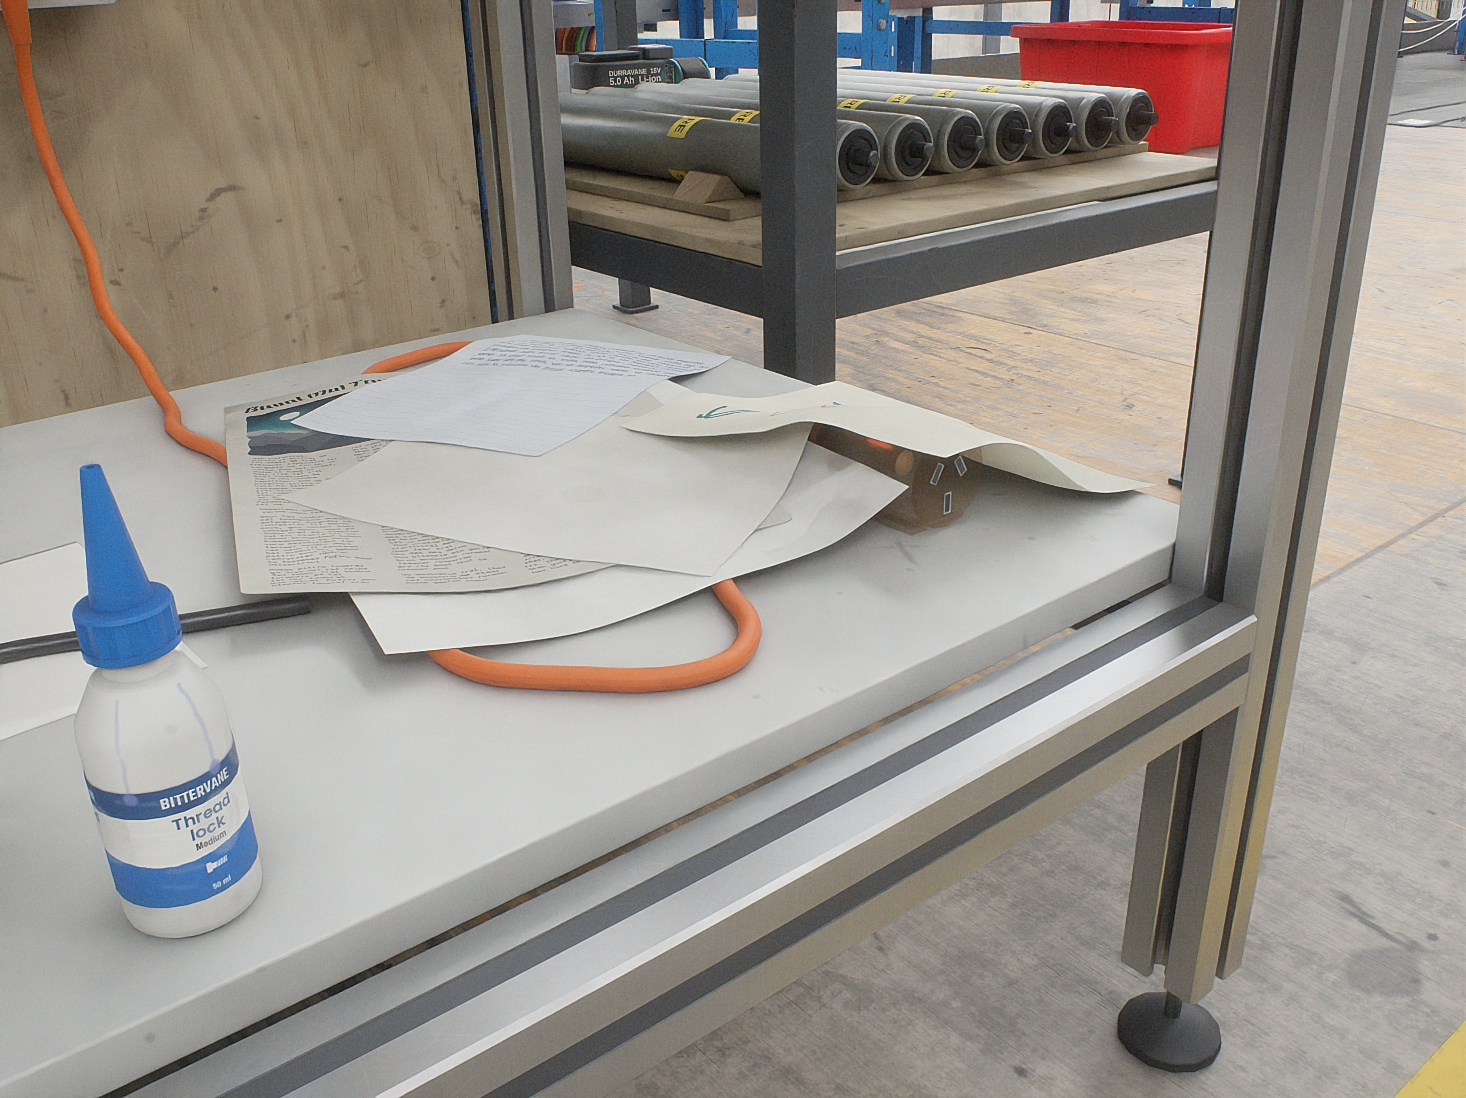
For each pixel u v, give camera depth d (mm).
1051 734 420
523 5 812
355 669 436
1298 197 430
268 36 825
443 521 540
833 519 505
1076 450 1338
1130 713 449
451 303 965
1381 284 1971
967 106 1067
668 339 807
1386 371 1564
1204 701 482
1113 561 498
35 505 581
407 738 396
